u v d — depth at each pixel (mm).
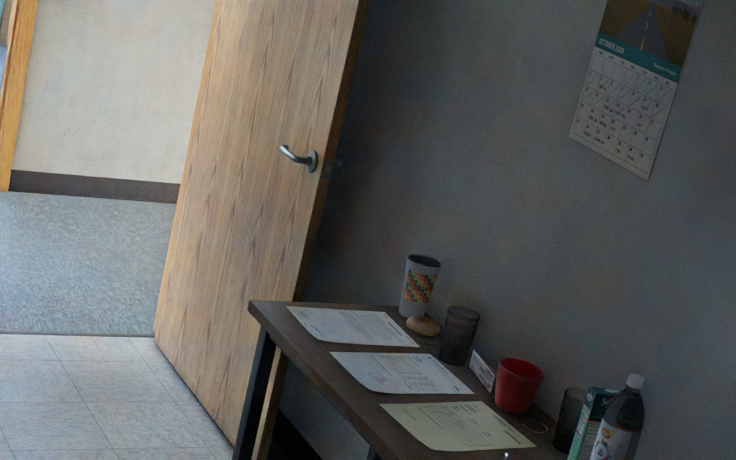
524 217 3300
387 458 2782
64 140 6213
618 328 2980
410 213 3758
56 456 3974
